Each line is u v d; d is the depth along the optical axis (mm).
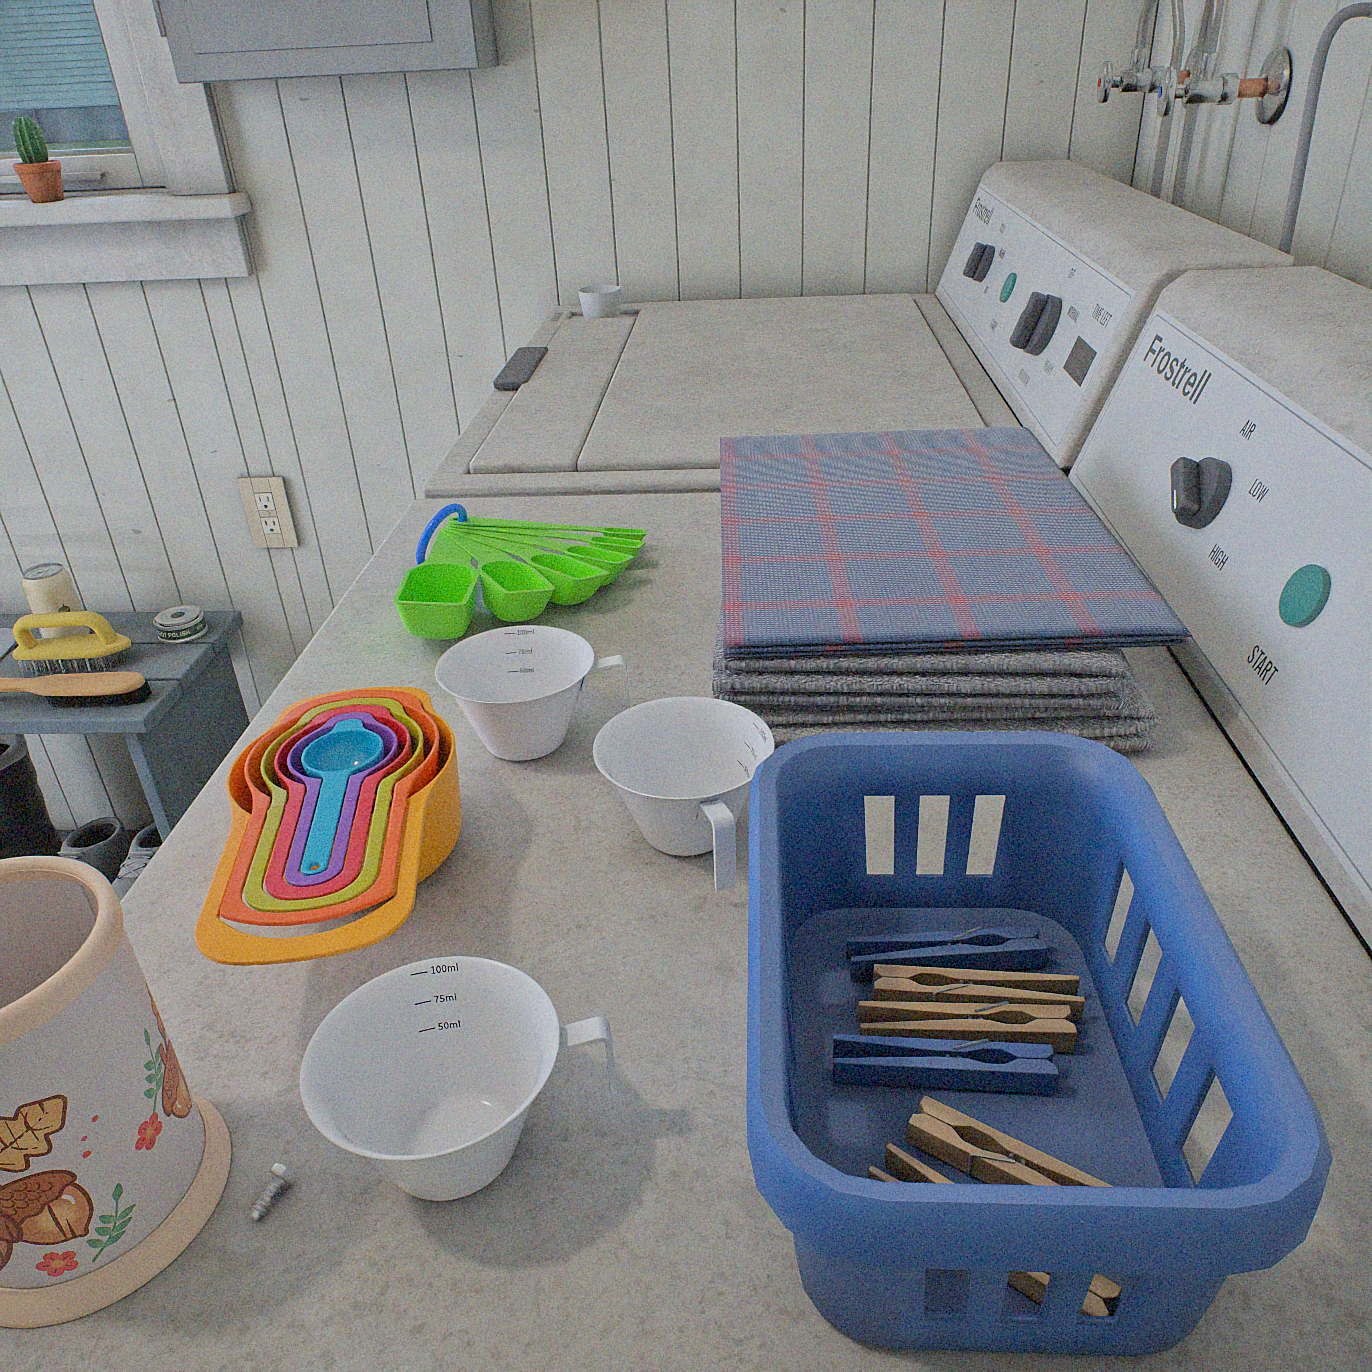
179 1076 342
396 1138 364
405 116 1404
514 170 1429
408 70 1272
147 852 1777
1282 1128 266
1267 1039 285
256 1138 368
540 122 1400
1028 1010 383
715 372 1136
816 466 729
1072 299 937
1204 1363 294
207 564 1746
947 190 1413
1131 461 738
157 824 1603
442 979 370
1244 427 611
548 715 532
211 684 1727
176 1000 424
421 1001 370
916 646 518
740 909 454
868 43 1335
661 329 1311
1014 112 1364
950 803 420
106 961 298
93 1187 309
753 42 1341
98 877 318
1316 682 492
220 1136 363
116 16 1406
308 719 494
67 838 1839
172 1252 331
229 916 384
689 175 1421
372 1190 350
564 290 1502
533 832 504
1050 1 1303
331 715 495
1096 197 1076
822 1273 289
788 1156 261
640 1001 413
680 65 1358
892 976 400
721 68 1357
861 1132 357
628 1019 406
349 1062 352
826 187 1419
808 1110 364
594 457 924
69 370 1598
